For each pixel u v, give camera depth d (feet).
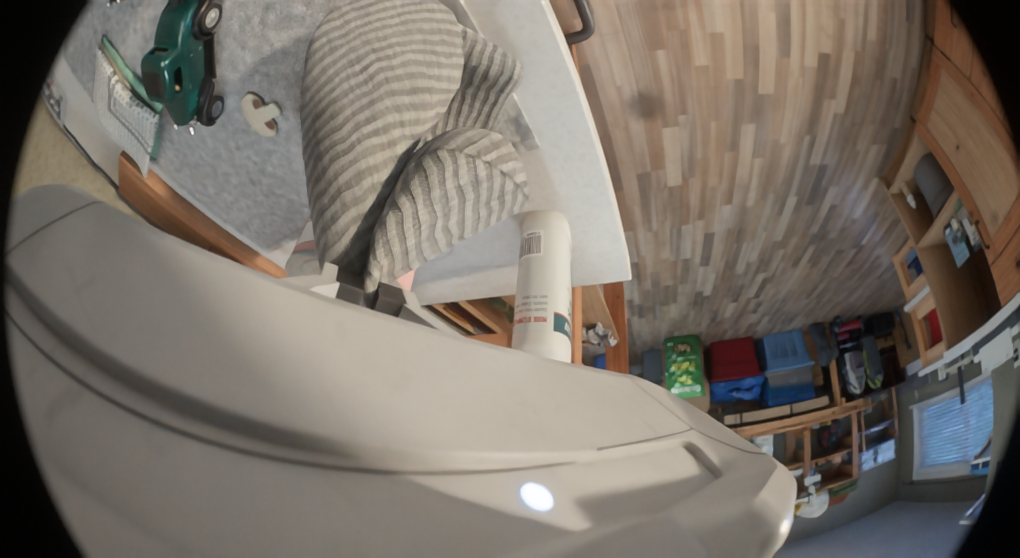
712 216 4.126
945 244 1.452
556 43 0.442
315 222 0.333
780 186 3.318
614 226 0.877
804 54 1.678
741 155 3.072
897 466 4.304
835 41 1.346
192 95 0.341
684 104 2.682
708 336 8.603
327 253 0.328
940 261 1.492
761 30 1.685
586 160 0.678
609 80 2.611
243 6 0.274
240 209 0.850
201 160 0.616
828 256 4.403
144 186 0.601
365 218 0.325
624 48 2.277
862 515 4.394
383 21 0.301
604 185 0.741
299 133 0.596
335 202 0.316
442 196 0.324
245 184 0.739
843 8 0.967
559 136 0.627
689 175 3.536
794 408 6.784
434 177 0.315
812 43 1.525
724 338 8.726
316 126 0.309
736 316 7.197
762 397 7.945
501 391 0.178
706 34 1.938
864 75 1.436
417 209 0.316
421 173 0.314
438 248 0.381
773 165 3.056
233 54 0.362
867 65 1.309
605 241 0.944
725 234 4.435
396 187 0.325
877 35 0.913
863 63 1.326
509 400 0.173
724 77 2.276
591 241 0.951
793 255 4.601
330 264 0.302
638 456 0.187
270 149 0.627
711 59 2.150
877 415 6.010
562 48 0.450
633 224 4.537
